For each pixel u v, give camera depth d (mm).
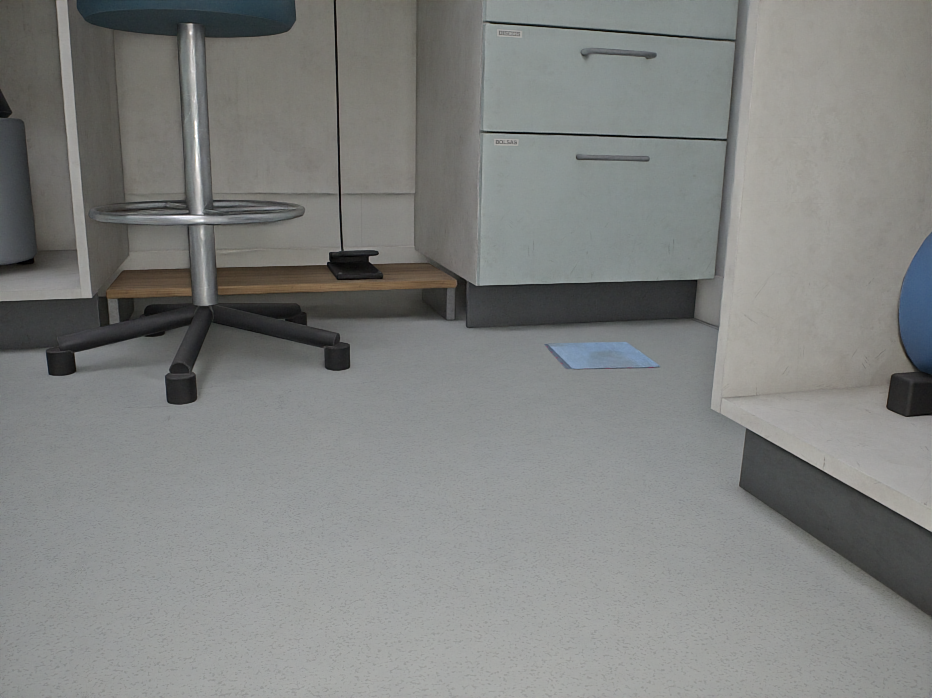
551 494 884
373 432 1063
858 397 861
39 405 1136
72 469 918
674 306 1805
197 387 1238
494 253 1580
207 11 1130
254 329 1360
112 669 570
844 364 888
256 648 601
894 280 879
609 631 633
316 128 1975
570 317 1739
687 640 622
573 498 875
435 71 1823
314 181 2007
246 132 1931
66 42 1294
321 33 1922
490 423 1107
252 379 1287
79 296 1402
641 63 1565
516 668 585
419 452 997
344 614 649
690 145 1640
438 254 1885
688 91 1609
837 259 849
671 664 592
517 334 1634
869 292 873
